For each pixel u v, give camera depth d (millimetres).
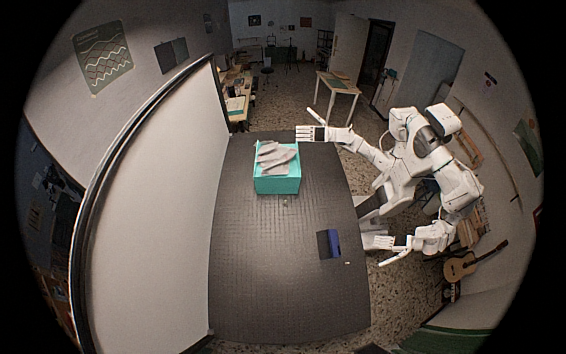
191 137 620
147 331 154
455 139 1042
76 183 275
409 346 420
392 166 671
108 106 431
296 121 2511
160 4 416
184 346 246
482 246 487
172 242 433
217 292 595
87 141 324
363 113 2761
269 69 2945
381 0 1072
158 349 137
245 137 1216
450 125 244
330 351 727
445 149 306
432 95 1984
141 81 664
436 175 334
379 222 1155
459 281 611
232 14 3095
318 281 635
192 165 636
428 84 1791
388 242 488
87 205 123
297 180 793
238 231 793
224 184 965
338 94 3219
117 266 176
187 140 586
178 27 843
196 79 594
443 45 890
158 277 310
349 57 2699
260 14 3252
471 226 596
